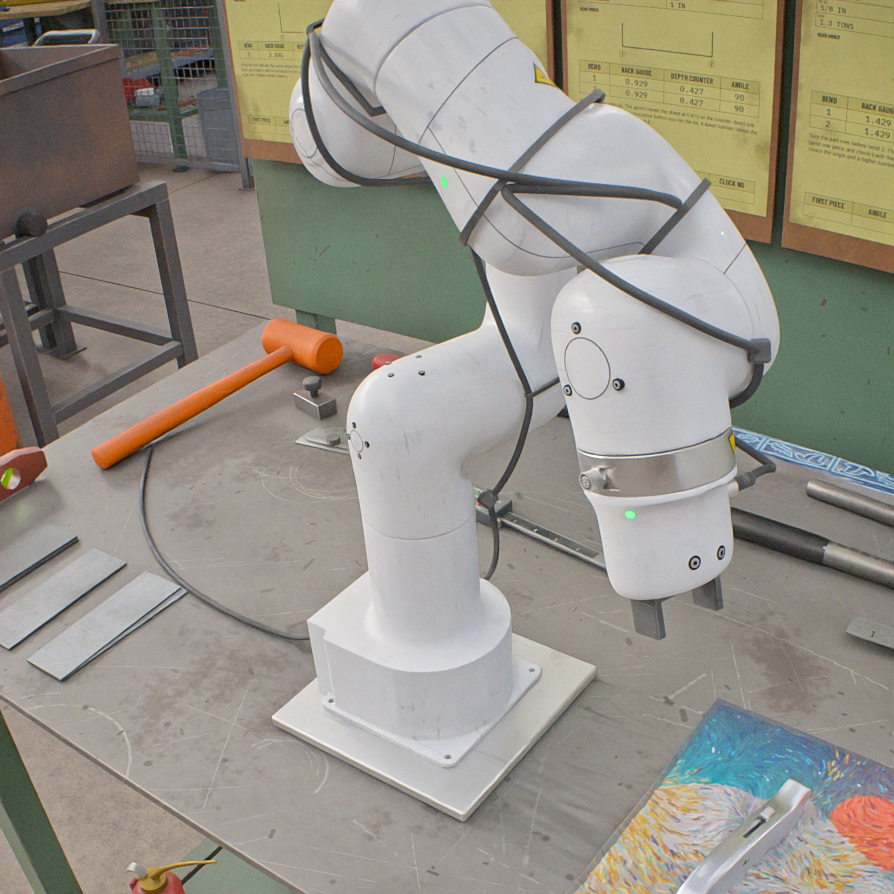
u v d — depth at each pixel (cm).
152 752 87.1
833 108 88.2
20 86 249.8
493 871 76.2
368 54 52.4
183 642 97.5
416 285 133.1
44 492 119.5
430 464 71.5
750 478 57.8
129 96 556.6
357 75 55.2
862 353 102.9
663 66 95.4
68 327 362.3
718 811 78.8
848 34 83.4
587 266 47.3
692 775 81.7
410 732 83.8
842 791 79.3
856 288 99.5
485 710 84.0
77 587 104.5
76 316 350.4
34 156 262.7
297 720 87.5
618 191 49.3
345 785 83.3
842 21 83.0
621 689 89.6
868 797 78.7
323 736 85.9
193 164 514.7
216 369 140.2
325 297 143.6
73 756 215.6
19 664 96.5
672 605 97.4
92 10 491.6
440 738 83.9
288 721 87.5
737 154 96.4
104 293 410.3
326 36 55.1
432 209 124.9
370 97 56.8
